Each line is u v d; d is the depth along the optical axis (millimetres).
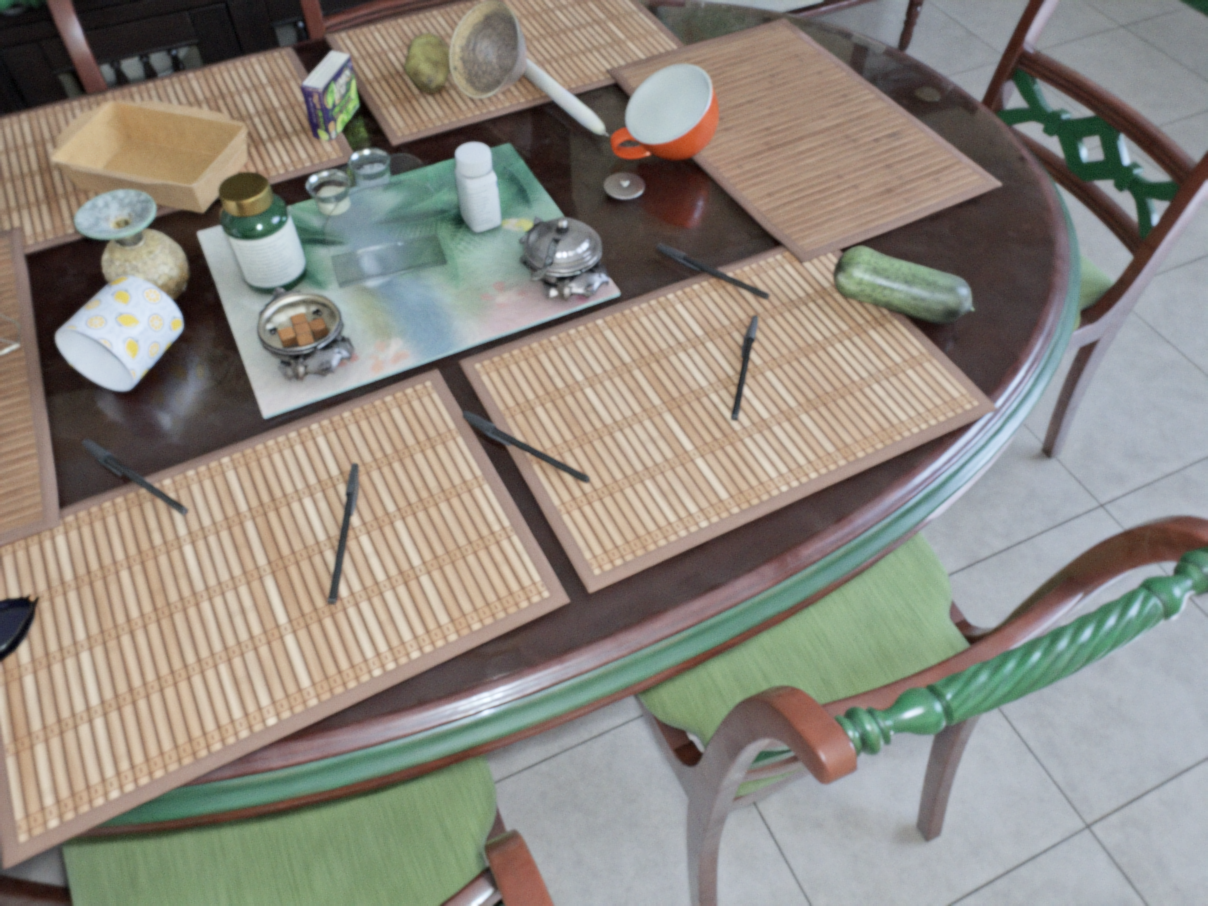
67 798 672
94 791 675
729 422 884
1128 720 1493
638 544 802
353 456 860
